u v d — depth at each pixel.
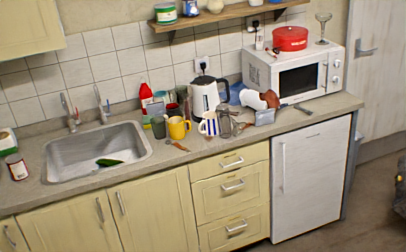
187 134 1.981
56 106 2.096
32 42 1.635
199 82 1.985
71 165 2.128
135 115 2.212
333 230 2.507
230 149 1.937
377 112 2.851
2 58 1.620
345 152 2.256
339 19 2.531
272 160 2.078
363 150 2.986
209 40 2.252
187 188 1.949
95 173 1.759
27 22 1.594
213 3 2.018
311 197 2.326
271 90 1.962
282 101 2.094
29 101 2.031
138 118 2.178
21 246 1.746
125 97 2.220
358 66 2.579
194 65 2.279
